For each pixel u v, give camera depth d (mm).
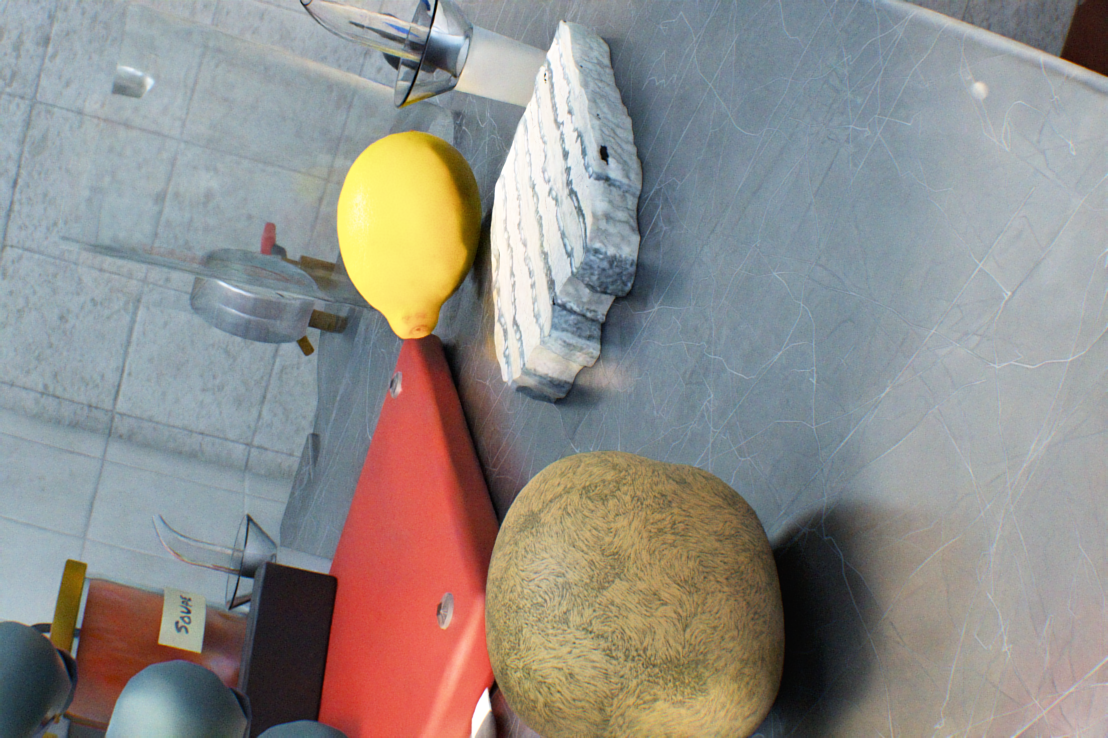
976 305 158
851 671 162
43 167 1147
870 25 205
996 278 155
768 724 178
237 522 1181
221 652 584
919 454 162
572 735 165
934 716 141
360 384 586
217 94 1152
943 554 151
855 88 206
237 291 843
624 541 168
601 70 333
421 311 414
